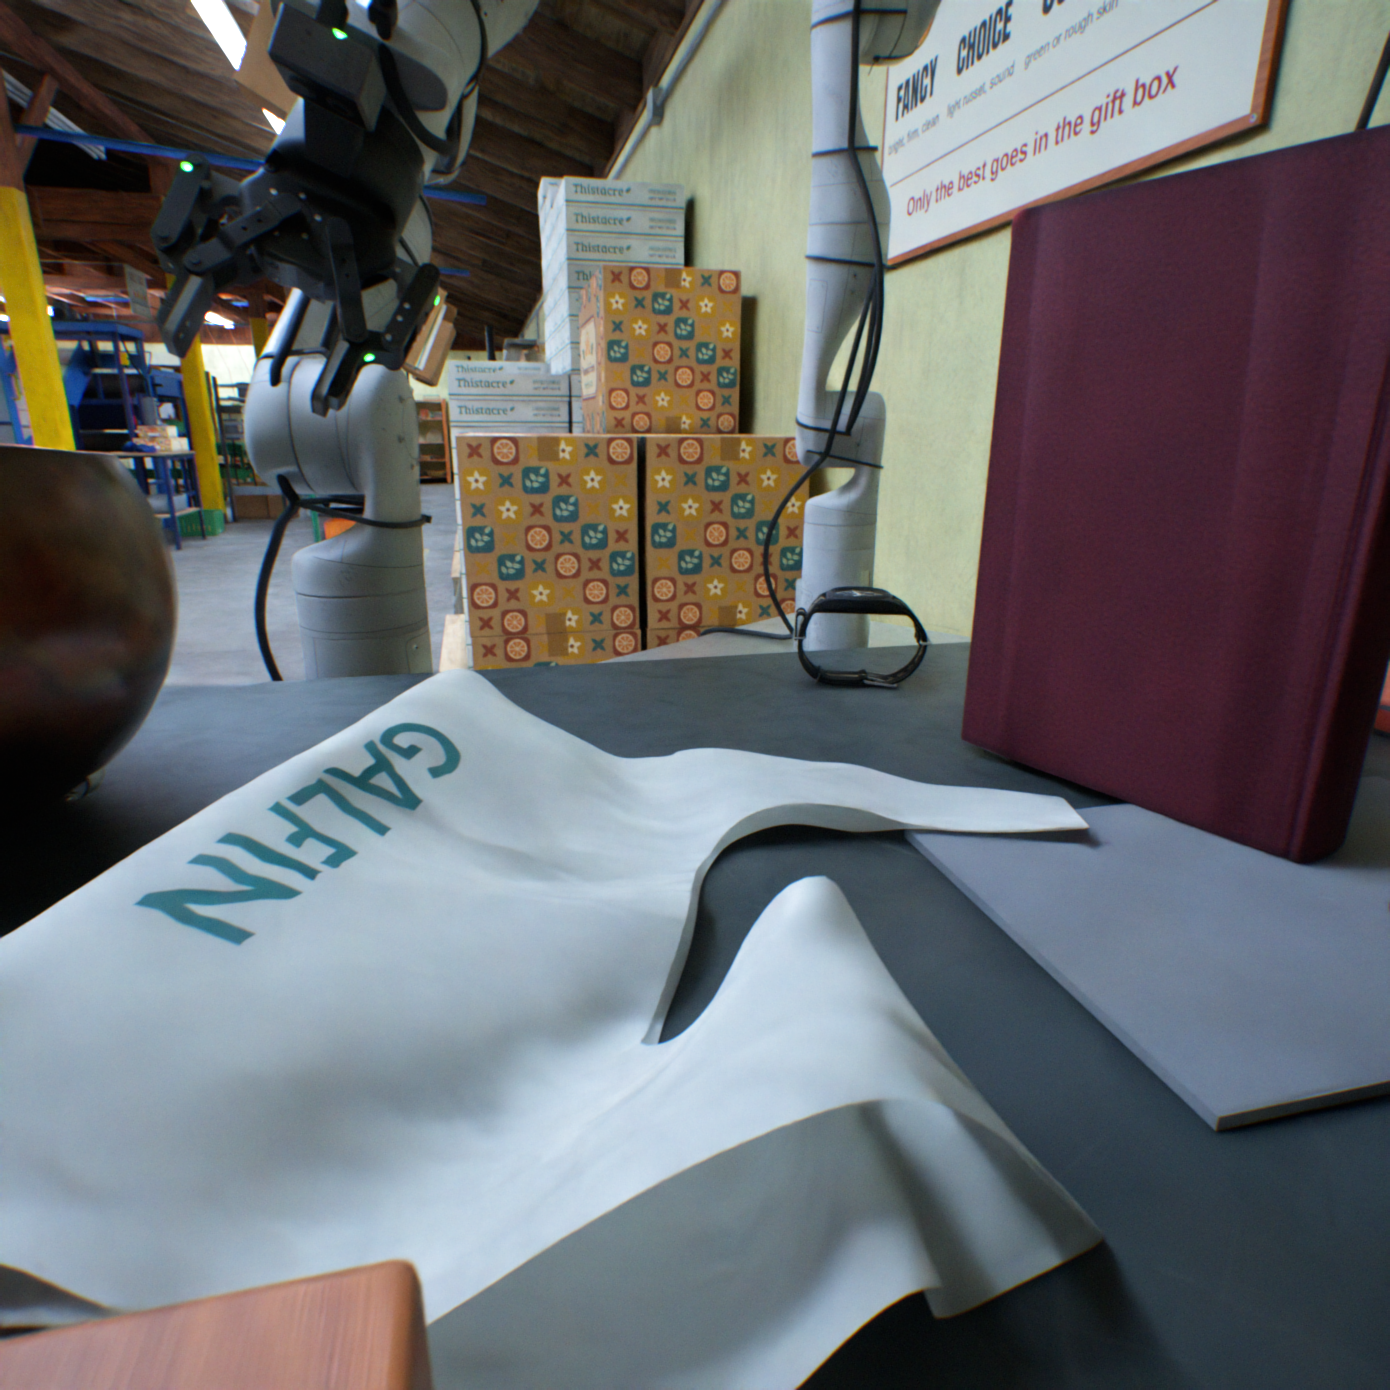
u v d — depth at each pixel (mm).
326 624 616
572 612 2066
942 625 1655
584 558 2037
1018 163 1322
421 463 16907
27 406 5920
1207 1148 184
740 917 270
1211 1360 142
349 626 616
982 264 1451
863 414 1043
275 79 2253
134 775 377
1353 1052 206
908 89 1622
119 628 299
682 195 3121
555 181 3712
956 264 1527
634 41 3887
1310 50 877
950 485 1594
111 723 311
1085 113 1175
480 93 4572
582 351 2952
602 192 3057
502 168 6182
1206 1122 191
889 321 1780
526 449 1936
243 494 9861
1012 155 1334
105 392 8621
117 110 7480
